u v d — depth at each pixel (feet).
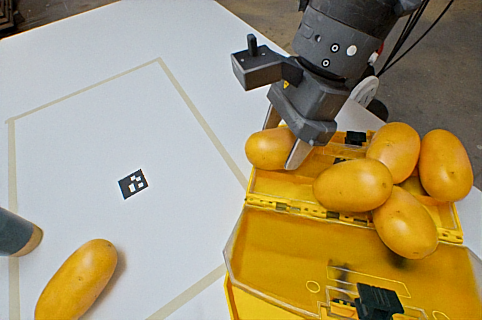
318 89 0.790
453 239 0.933
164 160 1.394
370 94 1.933
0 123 1.690
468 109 4.441
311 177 1.162
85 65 2.039
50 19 8.063
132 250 1.108
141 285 1.020
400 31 6.086
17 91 1.896
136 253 1.099
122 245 1.125
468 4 6.597
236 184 1.267
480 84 4.791
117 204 1.251
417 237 0.717
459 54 5.382
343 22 0.667
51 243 1.156
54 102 1.779
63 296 0.867
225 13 2.394
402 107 4.593
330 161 1.268
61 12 8.325
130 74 1.914
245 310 0.933
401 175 0.983
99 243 0.984
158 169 1.360
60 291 0.870
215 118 1.559
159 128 1.545
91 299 0.925
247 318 0.918
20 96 1.855
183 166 1.359
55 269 1.085
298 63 0.842
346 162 0.908
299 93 0.877
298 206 1.083
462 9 6.471
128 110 1.668
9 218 1.018
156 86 1.799
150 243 1.120
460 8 6.508
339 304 0.858
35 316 0.862
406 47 5.680
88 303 0.917
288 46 6.075
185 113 1.608
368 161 0.836
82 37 2.329
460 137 4.098
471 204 1.113
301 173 1.268
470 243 1.018
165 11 2.522
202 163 1.361
